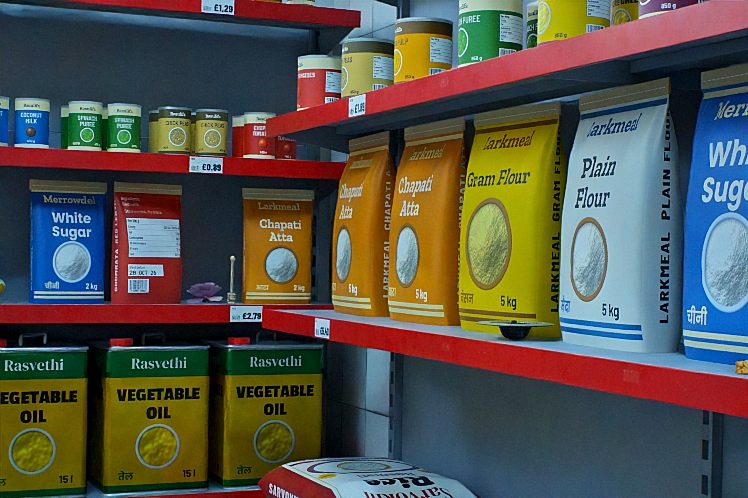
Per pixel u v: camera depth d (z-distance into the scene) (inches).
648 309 67.56
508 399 96.10
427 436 108.47
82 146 111.53
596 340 70.68
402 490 95.70
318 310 109.50
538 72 68.40
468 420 101.83
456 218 89.50
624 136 70.39
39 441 108.59
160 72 124.11
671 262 67.97
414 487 96.26
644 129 68.54
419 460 109.79
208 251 126.02
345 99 93.01
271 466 116.57
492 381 98.39
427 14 109.96
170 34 124.47
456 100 90.71
